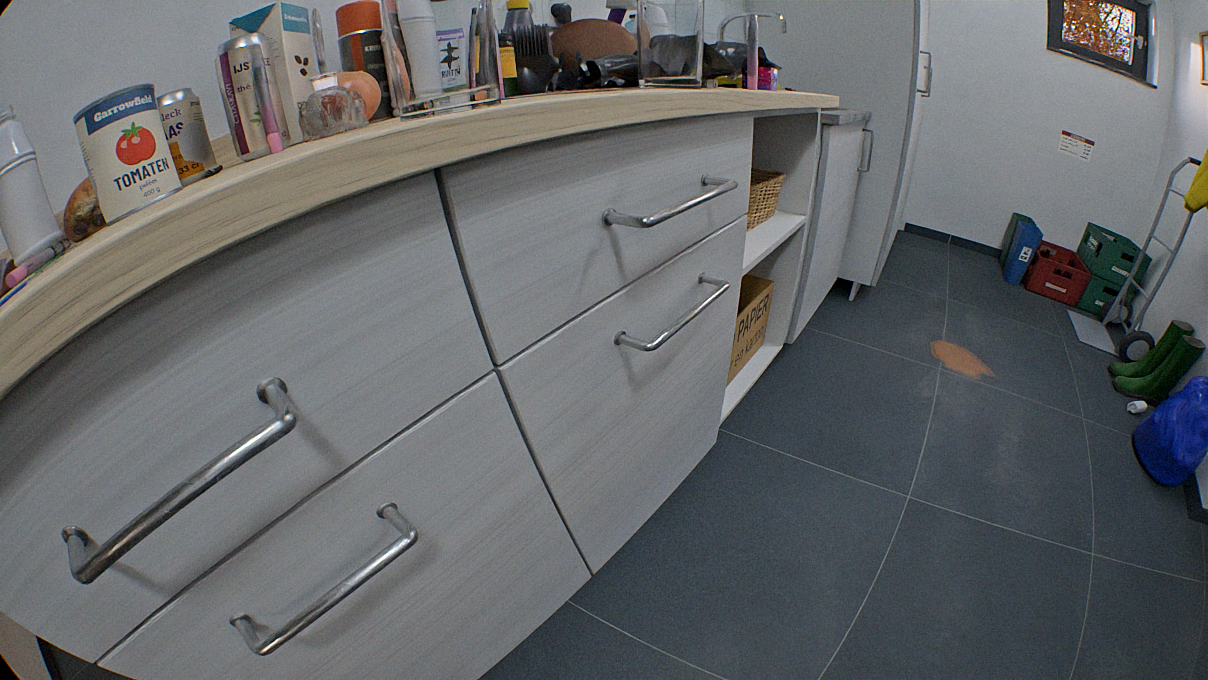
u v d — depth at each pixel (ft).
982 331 4.610
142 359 0.356
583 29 1.702
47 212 0.434
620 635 2.103
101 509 0.287
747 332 3.397
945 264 6.307
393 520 0.805
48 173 0.473
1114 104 3.372
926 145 6.284
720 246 1.771
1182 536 1.486
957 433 3.280
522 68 1.526
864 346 4.482
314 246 0.548
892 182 4.080
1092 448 2.761
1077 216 5.086
